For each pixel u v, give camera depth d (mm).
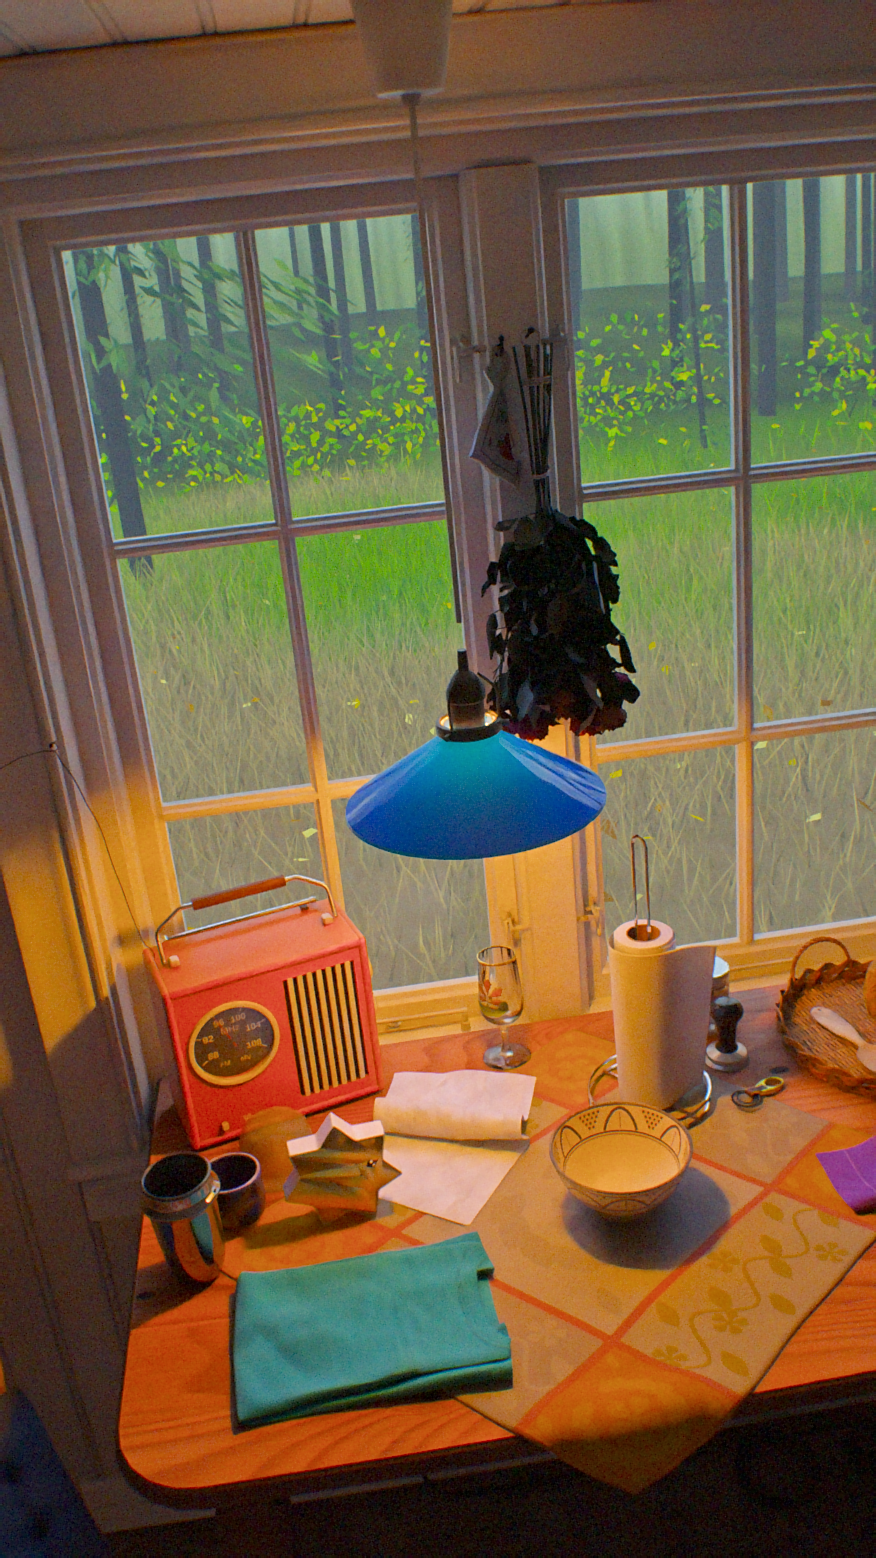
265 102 1315
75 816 1581
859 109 1475
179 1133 1689
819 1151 1538
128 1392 1302
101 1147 1738
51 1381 1891
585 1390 1248
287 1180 1497
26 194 1406
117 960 1702
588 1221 1469
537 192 1484
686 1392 1231
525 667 1592
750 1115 1612
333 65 1309
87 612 1598
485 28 1311
